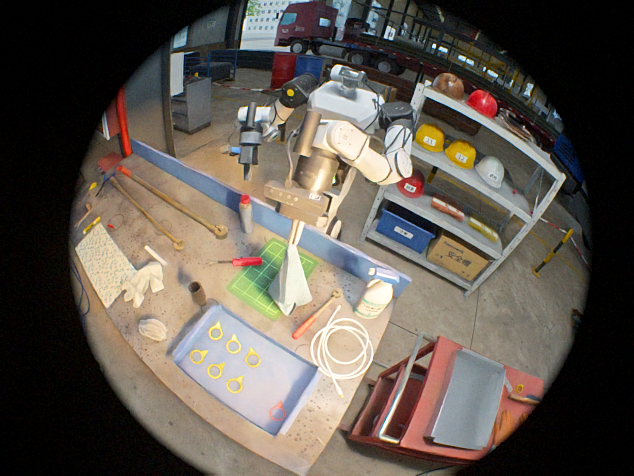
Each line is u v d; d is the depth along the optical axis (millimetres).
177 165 1068
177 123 3025
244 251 939
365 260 877
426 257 2093
